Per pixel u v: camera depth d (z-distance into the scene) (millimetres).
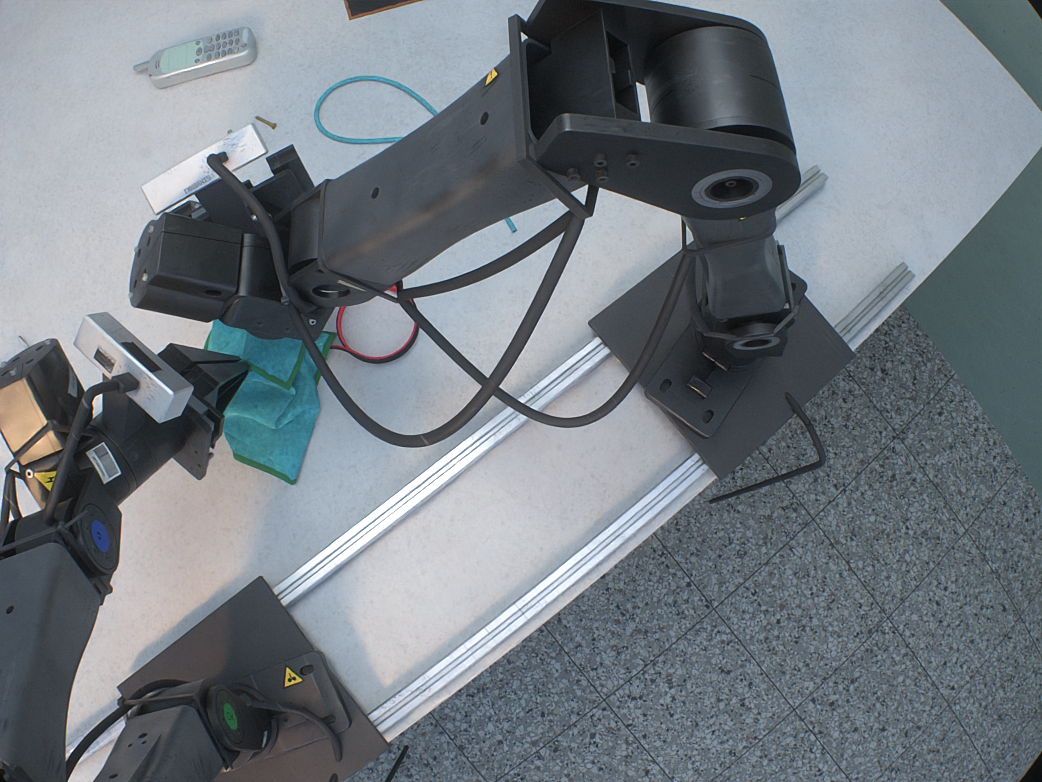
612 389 697
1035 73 916
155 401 440
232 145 467
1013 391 1474
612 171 304
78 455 459
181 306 459
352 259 405
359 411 418
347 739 591
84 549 386
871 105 787
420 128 373
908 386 1631
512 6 808
